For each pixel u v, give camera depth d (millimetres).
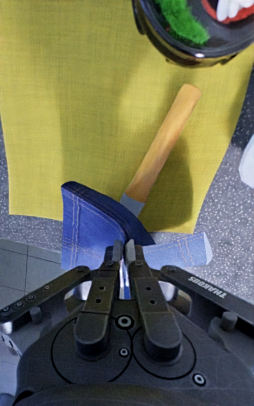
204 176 213
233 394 56
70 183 177
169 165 213
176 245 158
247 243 243
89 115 201
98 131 206
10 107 205
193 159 208
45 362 70
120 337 77
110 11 166
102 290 94
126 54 177
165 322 71
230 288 275
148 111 194
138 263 120
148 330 69
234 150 201
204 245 162
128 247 146
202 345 71
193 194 223
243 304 85
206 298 91
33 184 239
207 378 61
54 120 206
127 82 185
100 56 179
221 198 223
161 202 232
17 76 192
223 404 55
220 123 191
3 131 215
